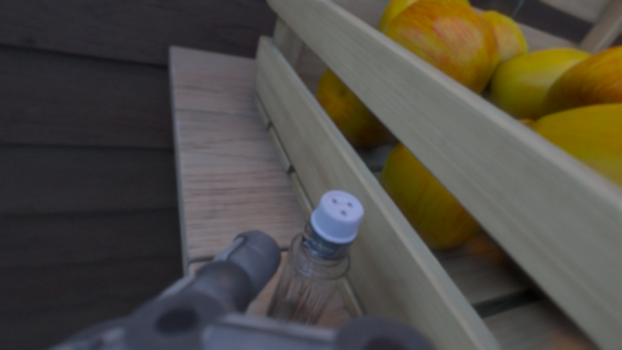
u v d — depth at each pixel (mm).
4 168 409
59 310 615
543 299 186
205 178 198
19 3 310
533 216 76
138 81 398
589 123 116
